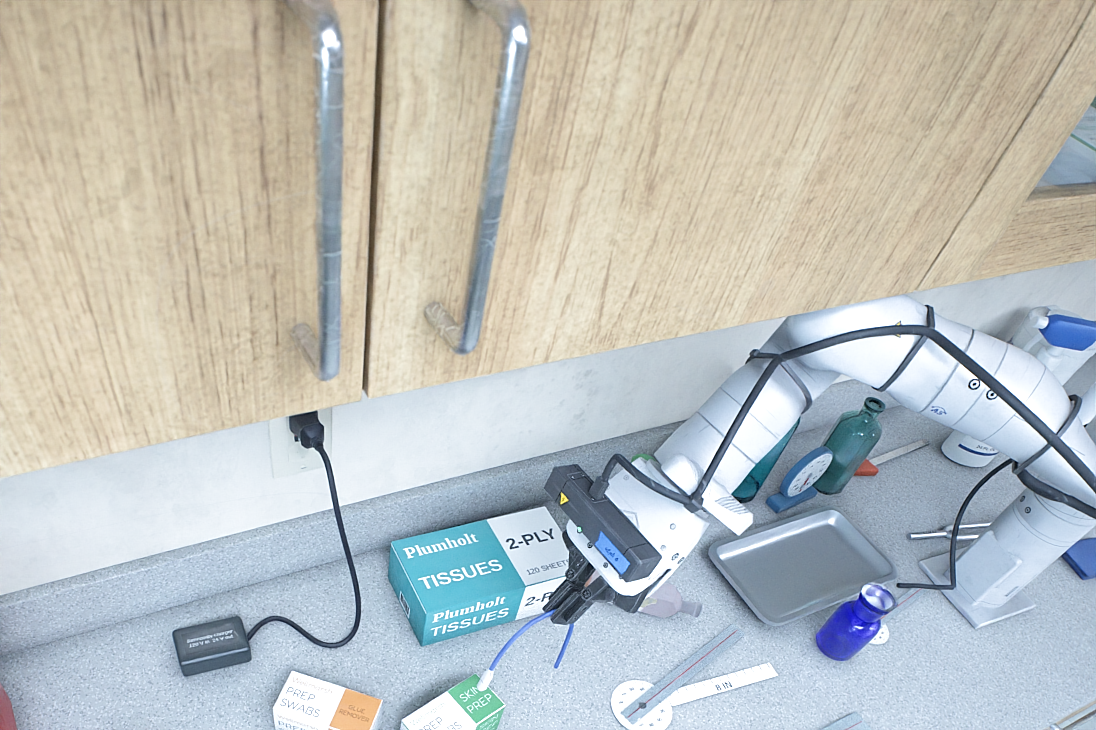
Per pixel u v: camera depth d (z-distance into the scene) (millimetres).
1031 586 1142
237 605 939
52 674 855
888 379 589
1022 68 410
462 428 931
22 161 247
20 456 332
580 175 345
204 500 837
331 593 967
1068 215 549
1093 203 551
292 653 910
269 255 311
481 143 313
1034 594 1133
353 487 928
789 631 1028
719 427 642
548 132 322
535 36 288
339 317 304
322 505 929
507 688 921
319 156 253
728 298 457
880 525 1173
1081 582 1162
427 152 306
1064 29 399
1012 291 1255
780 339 654
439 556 930
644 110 333
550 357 431
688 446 655
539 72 300
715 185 384
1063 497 581
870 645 1033
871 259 488
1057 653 1070
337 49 229
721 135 361
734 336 1023
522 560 943
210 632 876
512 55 253
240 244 302
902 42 363
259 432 798
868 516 1182
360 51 266
